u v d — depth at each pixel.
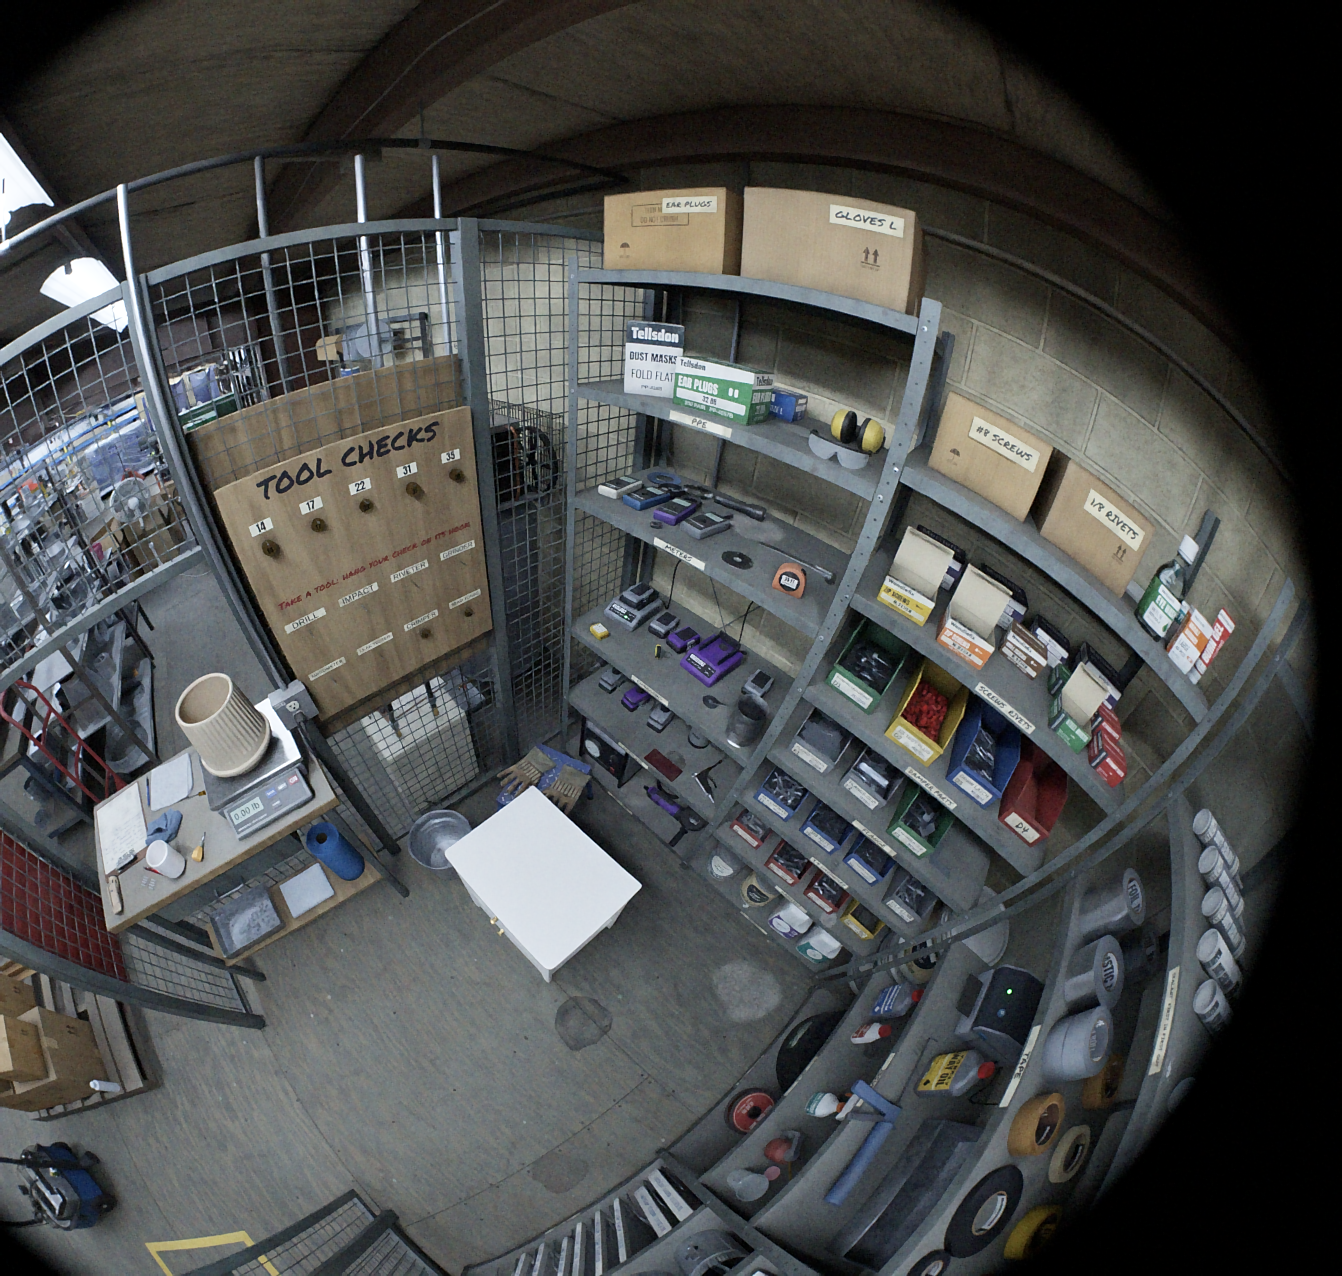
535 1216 0.738
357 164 0.494
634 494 1.233
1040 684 0.544
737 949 1.523
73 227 0.354
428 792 1.973
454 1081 1.180
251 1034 1.201
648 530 1.137
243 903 1.379
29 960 0.394
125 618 2.555
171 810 1.037
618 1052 1.262
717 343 1.081
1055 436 0.452
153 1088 0.837
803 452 0.703
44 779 1.403
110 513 6.086
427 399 0.956
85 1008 0.945
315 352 3.432
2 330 0.735
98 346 1.932
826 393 0.917
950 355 0.574
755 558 1.045
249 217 1.178
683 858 1.779
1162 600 0.202
